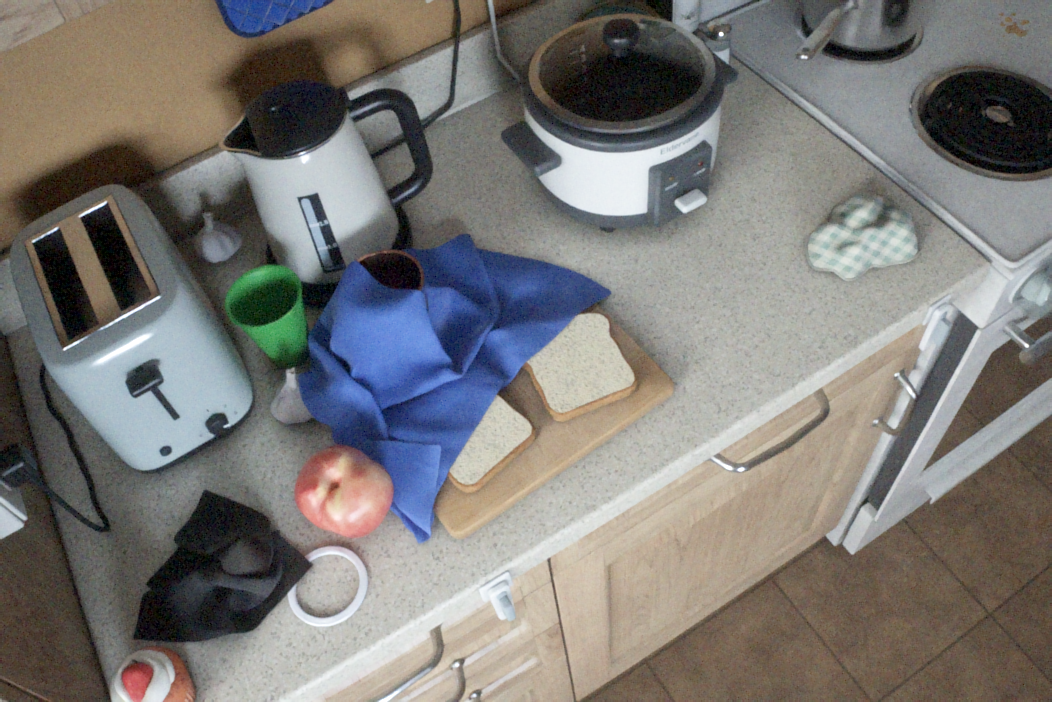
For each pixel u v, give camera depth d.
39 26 0.561
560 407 0.898
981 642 1.616
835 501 1.508
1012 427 1.626
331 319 0.938
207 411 0.901
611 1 1.193
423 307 0.902
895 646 1.630
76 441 0.967
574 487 0.878
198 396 0.880
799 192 1.072
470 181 1.136
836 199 1.061
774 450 0.998
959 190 1.054
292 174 0.898
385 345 0.917
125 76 0.952
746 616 1.695
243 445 0.943
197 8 0.943
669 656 1.667
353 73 1.114
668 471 0.883
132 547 0.885
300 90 0.923
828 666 1.624
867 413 1.246
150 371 0.803
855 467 1.420
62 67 0.905
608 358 0.926
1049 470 1.797
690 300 0.995
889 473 1.446
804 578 1.726
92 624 0.841
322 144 0.887
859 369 1.092
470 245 1.050
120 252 0.955
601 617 1.239
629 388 0.903
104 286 0.833
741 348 0.952
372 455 0.894
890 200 1.023
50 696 0.683
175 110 1.016
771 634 1.670
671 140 0.942
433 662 0.904
